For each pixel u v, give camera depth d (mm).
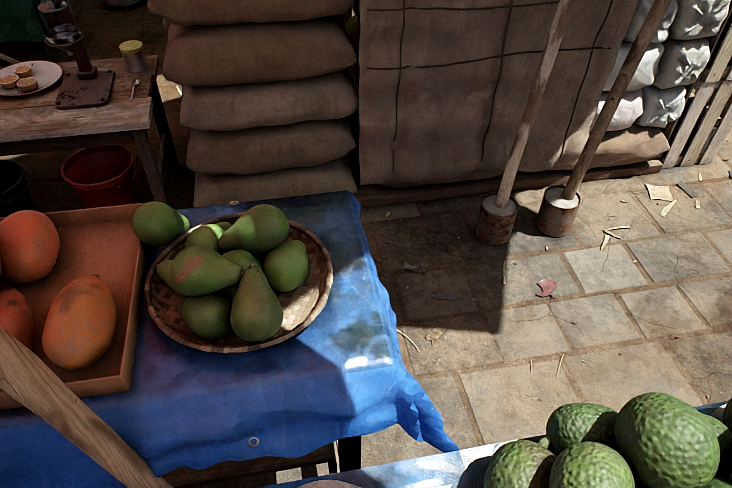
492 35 2042
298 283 979
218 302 903
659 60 2341
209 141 2205
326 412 918
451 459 992
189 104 2045
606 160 2611
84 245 1088
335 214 1165
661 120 2530
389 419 974
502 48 2084
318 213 1167
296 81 2113
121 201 2407
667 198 2625
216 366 908
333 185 2404
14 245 952
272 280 966
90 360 854
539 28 2047
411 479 966
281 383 897
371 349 934
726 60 2384
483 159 2427
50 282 1022
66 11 2036
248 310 856
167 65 1924
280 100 2097
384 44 1988
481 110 2265
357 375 916
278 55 1946
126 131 2083
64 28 2041
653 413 822
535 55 2124
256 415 903
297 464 1327
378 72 2043
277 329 883
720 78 2462
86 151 2450
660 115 2531
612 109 2067
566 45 2123
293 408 911
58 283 1020
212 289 890
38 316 968
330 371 909
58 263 1055
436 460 990
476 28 2003
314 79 2126
